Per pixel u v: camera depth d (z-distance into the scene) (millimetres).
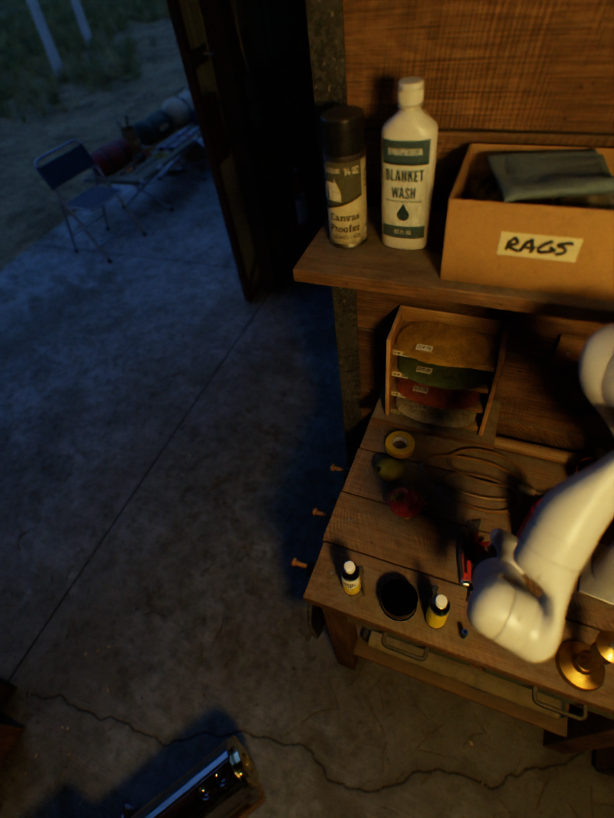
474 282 670
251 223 2846
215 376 2745
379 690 1601
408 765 1455
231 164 2654
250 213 2793
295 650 1722
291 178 2815
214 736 1573
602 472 459
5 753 1567
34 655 1823
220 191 2565
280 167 2868
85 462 2444
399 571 1018
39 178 5373
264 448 2355
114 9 14289
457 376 973
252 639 1766
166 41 10068
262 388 2630
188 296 3328
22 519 2257
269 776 1482
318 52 704
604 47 576
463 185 706
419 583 996
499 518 1067
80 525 2194
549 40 592
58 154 5861
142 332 3120
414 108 592
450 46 637
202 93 2280
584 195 552
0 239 4410
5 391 2910
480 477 1135
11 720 1678
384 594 950
